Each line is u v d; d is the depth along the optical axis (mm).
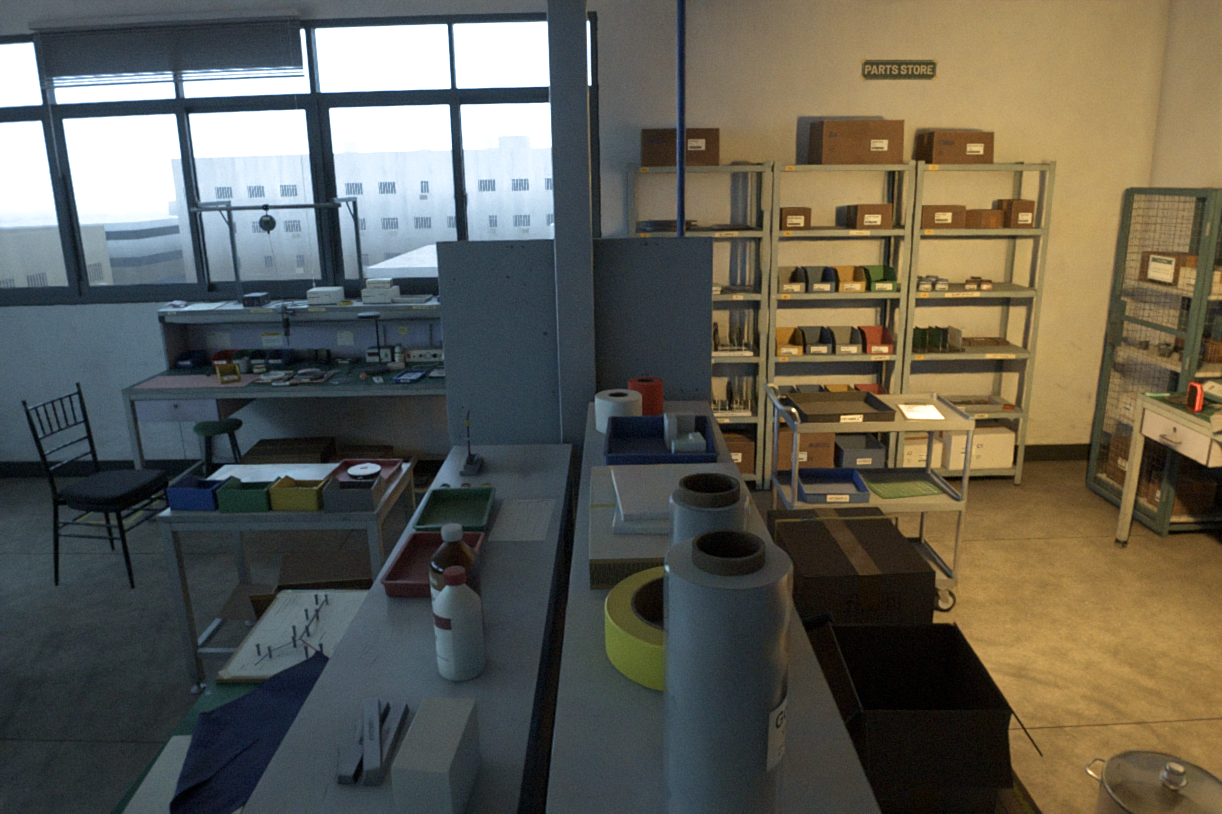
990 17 4612
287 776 913
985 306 5058
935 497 3457
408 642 1186
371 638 1197
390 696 1060
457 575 1068
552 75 1860
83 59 4584
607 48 4651
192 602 3685
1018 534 4247
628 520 1160
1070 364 5160
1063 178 4853
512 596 1315
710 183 4855
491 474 1862
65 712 2893
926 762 1266
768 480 4896
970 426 3260
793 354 4704
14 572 3975
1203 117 4362
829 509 2029
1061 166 4835
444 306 2075
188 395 4381
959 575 3828
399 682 1090
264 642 1901
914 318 5076
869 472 3755
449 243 2033
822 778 733
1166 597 3566
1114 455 4666
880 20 4616
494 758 943
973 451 4890
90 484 3842
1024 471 5144
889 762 1269
